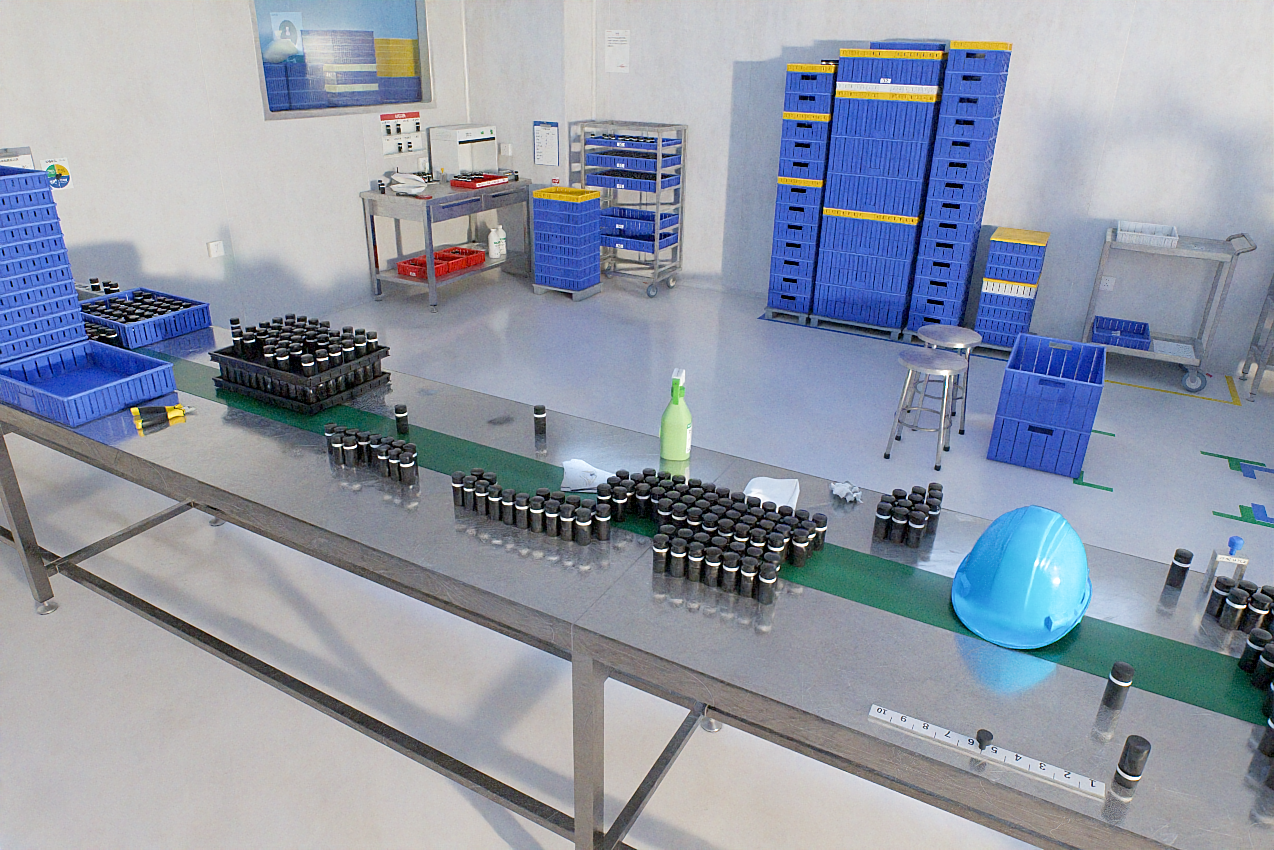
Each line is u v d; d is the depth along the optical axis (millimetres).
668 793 2092
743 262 6319
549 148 6317
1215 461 3890
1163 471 3785
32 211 2276
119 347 2628
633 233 6583
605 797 2077
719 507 1657
